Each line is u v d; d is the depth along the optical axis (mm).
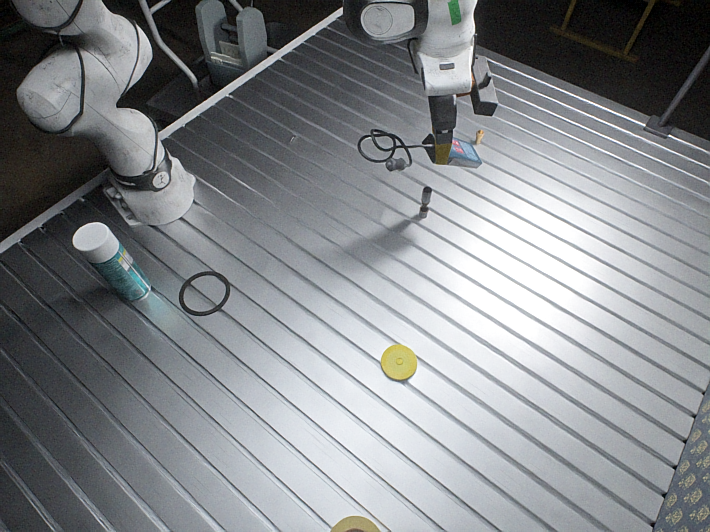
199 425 789
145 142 873
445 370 839
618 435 777
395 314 914
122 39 741
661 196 1067
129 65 778
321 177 1095
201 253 980
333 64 1331
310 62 1337
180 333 881
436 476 744
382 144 1163
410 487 736
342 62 1336
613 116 1206
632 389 819
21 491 735
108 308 911
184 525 709
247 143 1164
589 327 897
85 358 855
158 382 830
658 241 991
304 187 1078
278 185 1096
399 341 870
